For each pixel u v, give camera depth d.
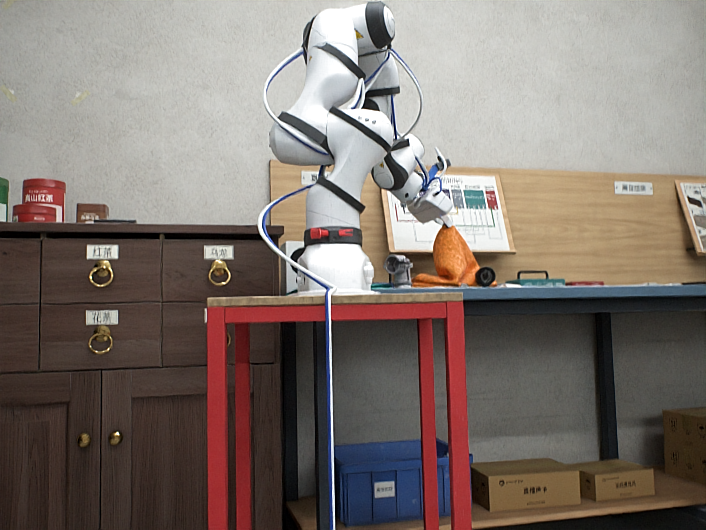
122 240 1.684
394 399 2.268
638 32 2.654
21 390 1.596
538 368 2.412
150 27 2.178
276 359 1.770
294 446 2.102
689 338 2.583
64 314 1.634
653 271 2.549
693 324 2.594
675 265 2.576
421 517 1.862
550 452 2.394
